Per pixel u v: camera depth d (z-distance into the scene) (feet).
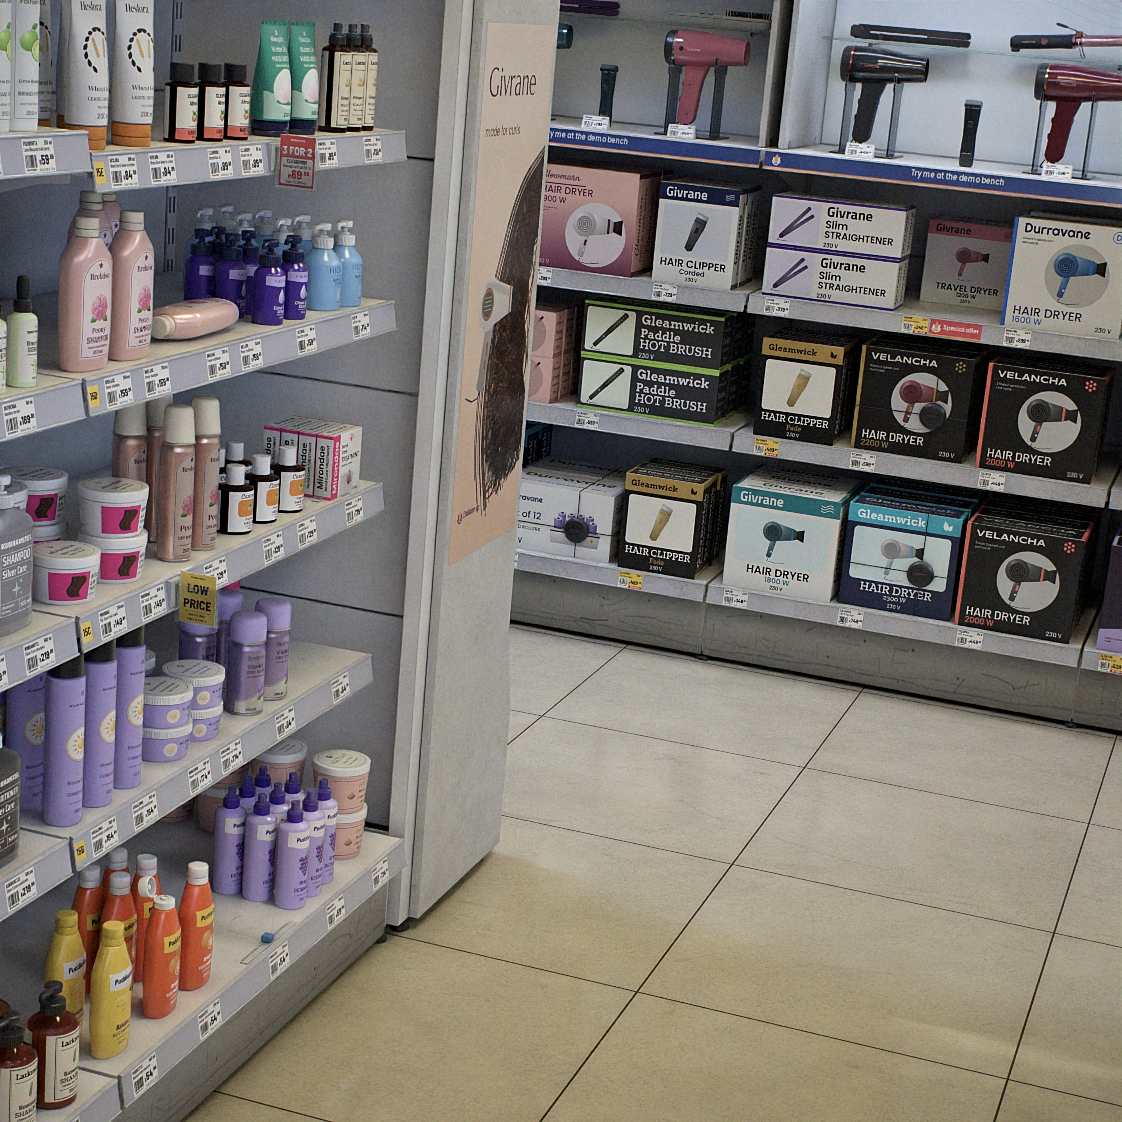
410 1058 10.465
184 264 10.544
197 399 9.373
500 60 10.918
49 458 10.452
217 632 10.486
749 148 16.485
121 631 8.710
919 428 16.643
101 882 9.648
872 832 13.910
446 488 11.228
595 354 17.392
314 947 10.786
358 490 10.906
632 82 18.233
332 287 10.334
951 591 16.505
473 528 11.670
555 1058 10.591
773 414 16.948
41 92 8.142
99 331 8.332
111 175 8.085
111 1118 8.761
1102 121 17.043
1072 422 16.188
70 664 8.587
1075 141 17.143
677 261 16.938
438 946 11.707
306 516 10.278
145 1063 9.012
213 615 9.052
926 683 16.686
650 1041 10.849
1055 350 16.035
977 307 17.119
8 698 8.788
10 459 10.129
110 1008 8.892
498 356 11.601
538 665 16.752
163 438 9.184
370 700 11.757
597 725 15.489
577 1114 10.080
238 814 10.550
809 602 16.770
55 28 9.903
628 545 17.243
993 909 12.860
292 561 11.731
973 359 16.403
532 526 17.544
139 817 9.139
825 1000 11.473
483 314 11.280
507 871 12.783
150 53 8.396
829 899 12.792
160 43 10.807
